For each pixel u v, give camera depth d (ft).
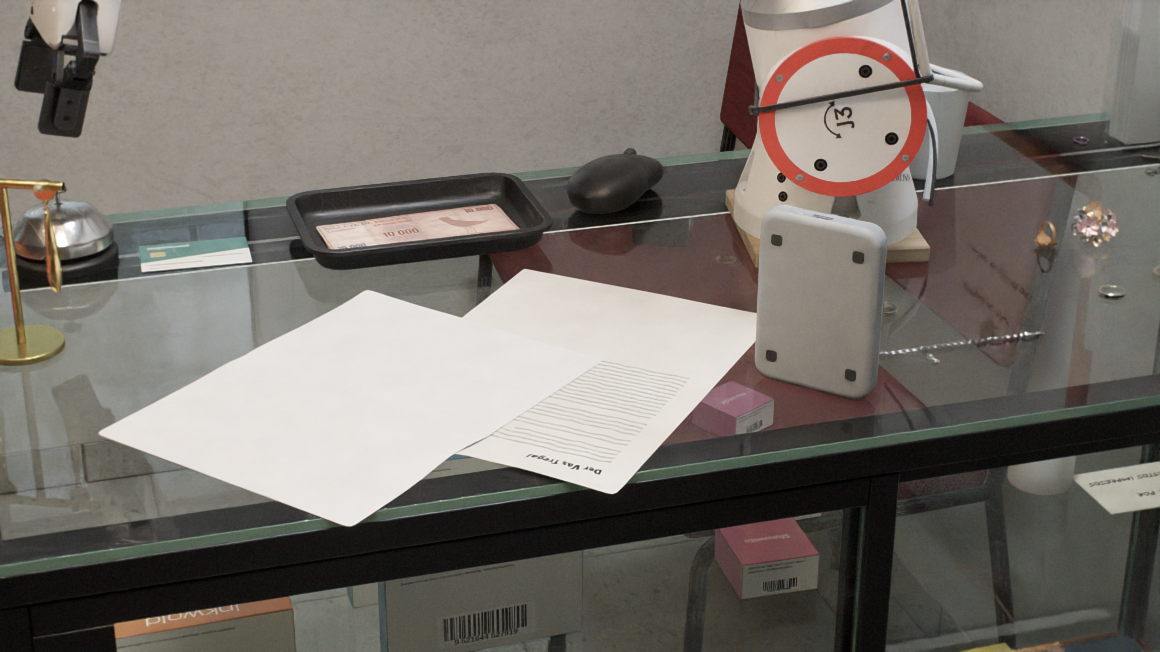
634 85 10.431
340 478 4.072
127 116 9.696
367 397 4.405
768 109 4.499
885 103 4.474
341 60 9.903
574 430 4.268
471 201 5.498
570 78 10.308
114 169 9.784
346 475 4.083
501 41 10.113
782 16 4.444
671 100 10.530
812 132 4.518
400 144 10.176
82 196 9.791
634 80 10.420
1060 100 7.403
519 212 5.395
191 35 9.629
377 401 4.386
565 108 10.367
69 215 5.029
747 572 5.436
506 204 5.475
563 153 10.468
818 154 4.539
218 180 9.965
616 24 10.262
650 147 10.605
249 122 9.891
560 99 10.339
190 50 9.657
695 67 10.494
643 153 10.607
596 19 10.218
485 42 10.090
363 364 4.558
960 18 8.088
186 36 9.623
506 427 4.277
